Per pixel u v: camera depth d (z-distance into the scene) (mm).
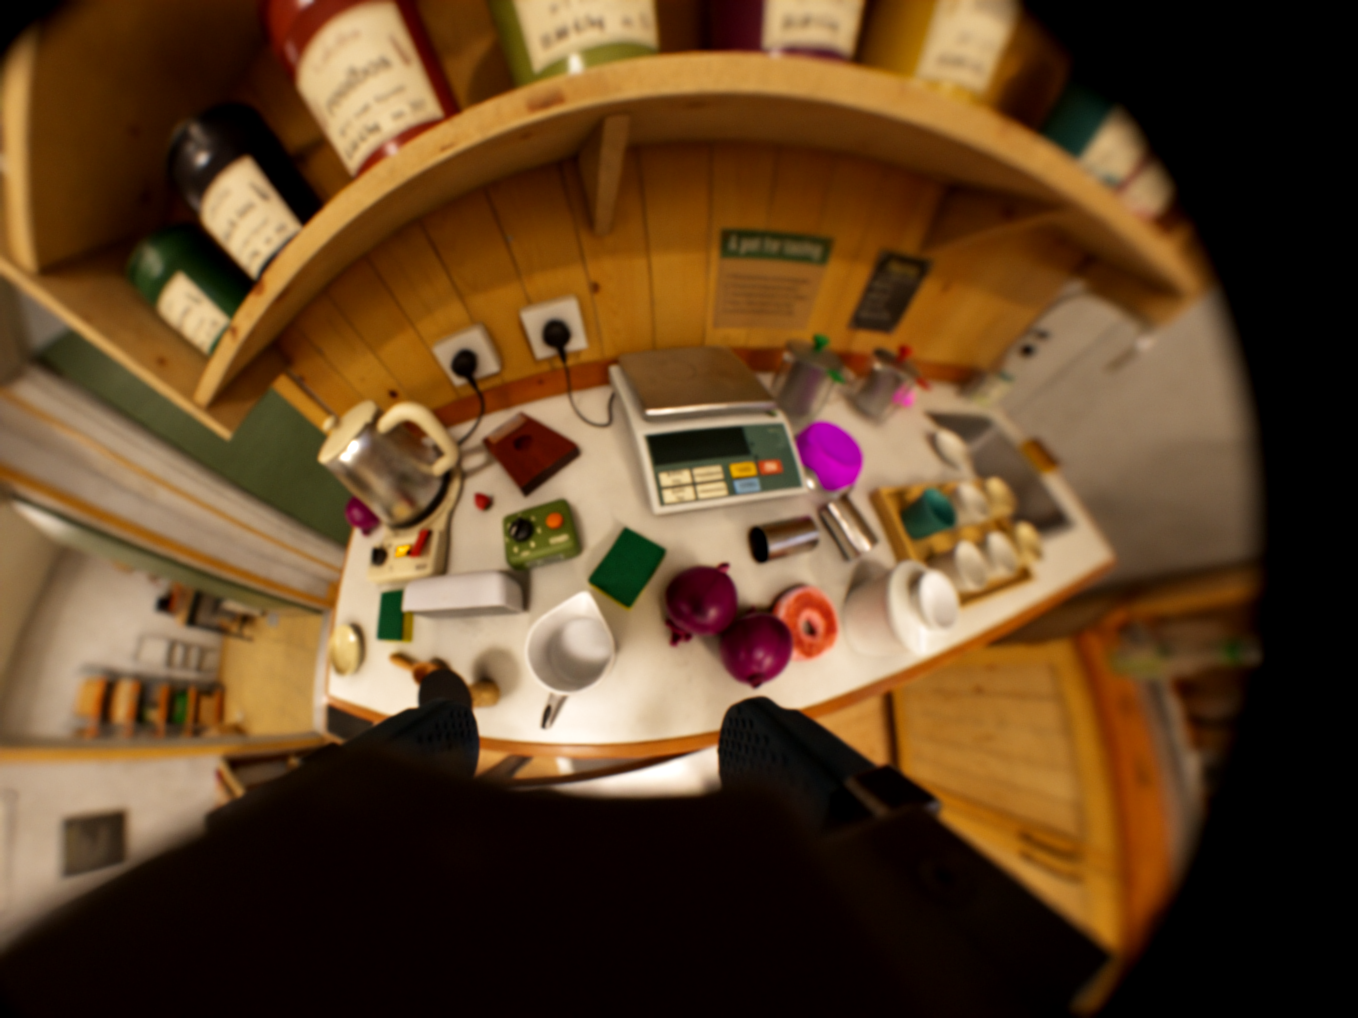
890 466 214
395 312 287
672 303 285
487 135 53
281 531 1043
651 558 281
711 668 233
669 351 325
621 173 128
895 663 139
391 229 157
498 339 360
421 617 365
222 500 719
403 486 348
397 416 277
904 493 183
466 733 75
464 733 74
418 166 64
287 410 1006
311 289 177
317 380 360
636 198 154
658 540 309
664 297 278
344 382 382
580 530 346
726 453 270
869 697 142
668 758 314
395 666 344
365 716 322
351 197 70
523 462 388
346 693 350
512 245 220
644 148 98
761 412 261
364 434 275
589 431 412
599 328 343
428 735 58
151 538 525
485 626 331
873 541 170
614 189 120
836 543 224
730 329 303
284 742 987
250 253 83
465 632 335
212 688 1795
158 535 560
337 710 1325
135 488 417
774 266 183
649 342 357
